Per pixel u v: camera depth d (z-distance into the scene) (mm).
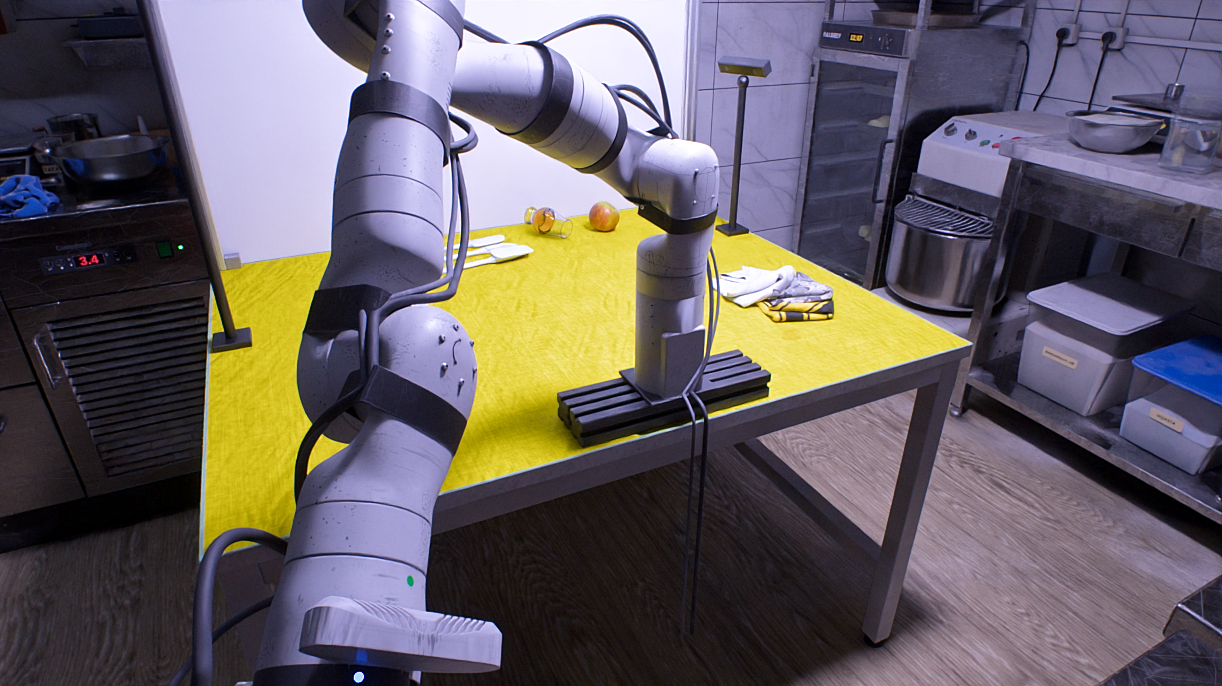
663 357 946
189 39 1333
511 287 1430
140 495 1889
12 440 1641
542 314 1318
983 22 2829
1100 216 1820
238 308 1335
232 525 810
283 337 1230
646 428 983
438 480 394
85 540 1838
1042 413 2096
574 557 1808
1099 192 1781
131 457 1791
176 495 1934
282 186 1514
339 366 401
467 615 1640
